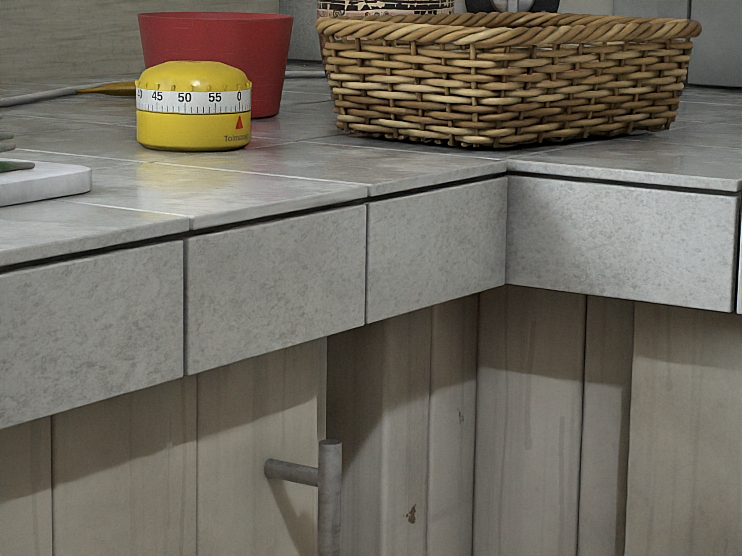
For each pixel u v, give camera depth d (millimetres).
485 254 1085
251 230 894
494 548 1202
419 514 1154
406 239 1012
